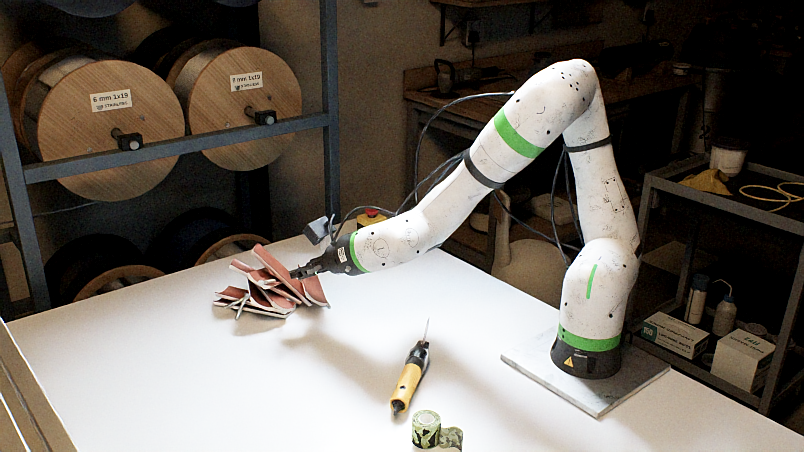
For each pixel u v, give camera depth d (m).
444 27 3.593
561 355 1.563
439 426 1.348
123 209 2.839
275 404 1.465
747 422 1.441
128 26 2.621
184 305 1.818
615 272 1.473
